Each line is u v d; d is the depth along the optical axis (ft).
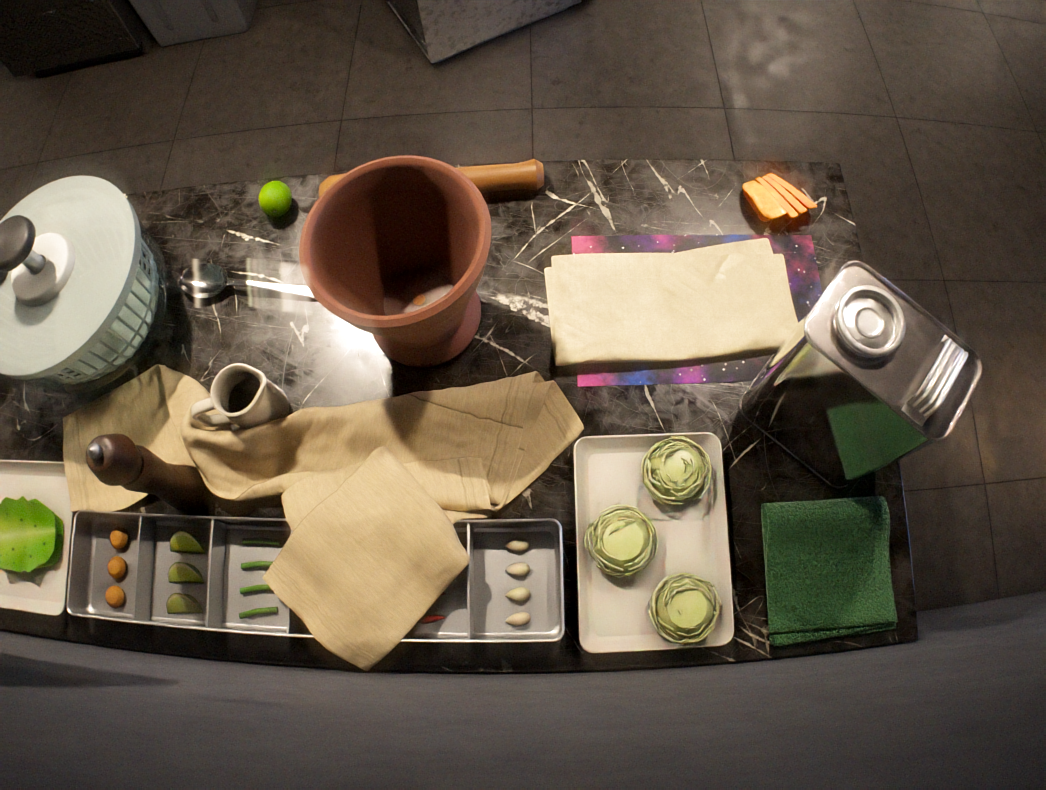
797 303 2.840
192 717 1.137
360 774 0.824
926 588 5.177
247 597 2.485
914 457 5.552
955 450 5.556
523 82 6.957
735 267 2.893
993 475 5.465
